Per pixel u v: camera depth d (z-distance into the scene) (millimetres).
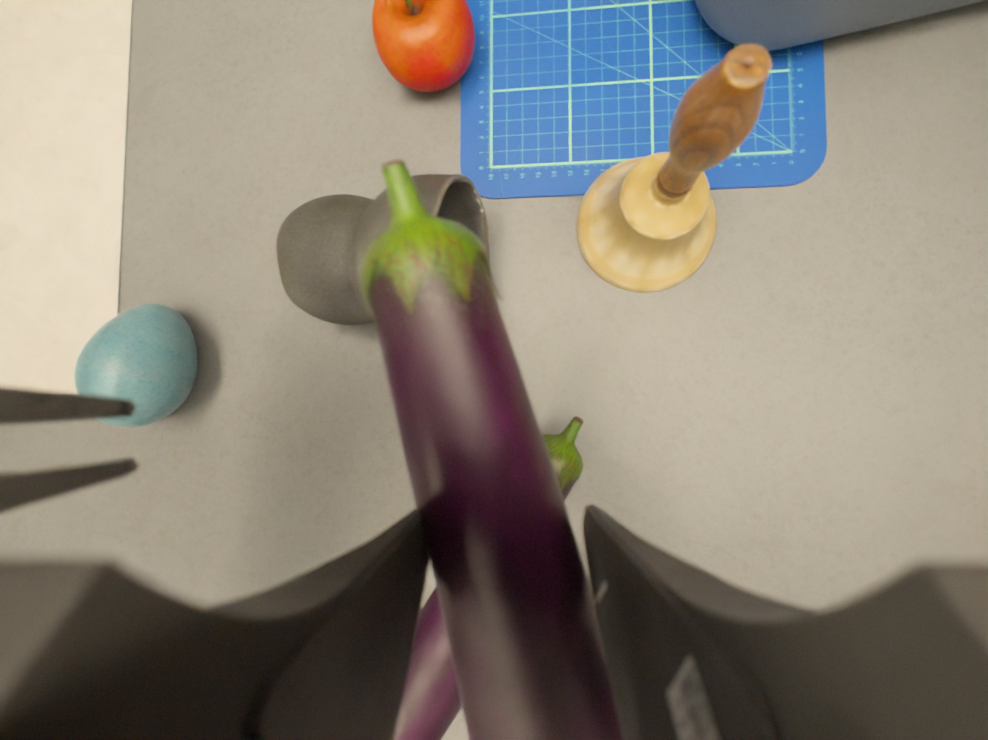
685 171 190
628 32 301
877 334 277
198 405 324
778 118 288
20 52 355
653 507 286
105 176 340
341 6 328
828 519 275
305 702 60
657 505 286
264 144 329
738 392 284
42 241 344
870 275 279
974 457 268
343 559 91
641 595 87
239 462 318
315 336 317
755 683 52
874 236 280
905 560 269
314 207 250
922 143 280
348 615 74
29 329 341
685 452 286
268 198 326
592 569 129
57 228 343
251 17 335
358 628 79
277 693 53
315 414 314
